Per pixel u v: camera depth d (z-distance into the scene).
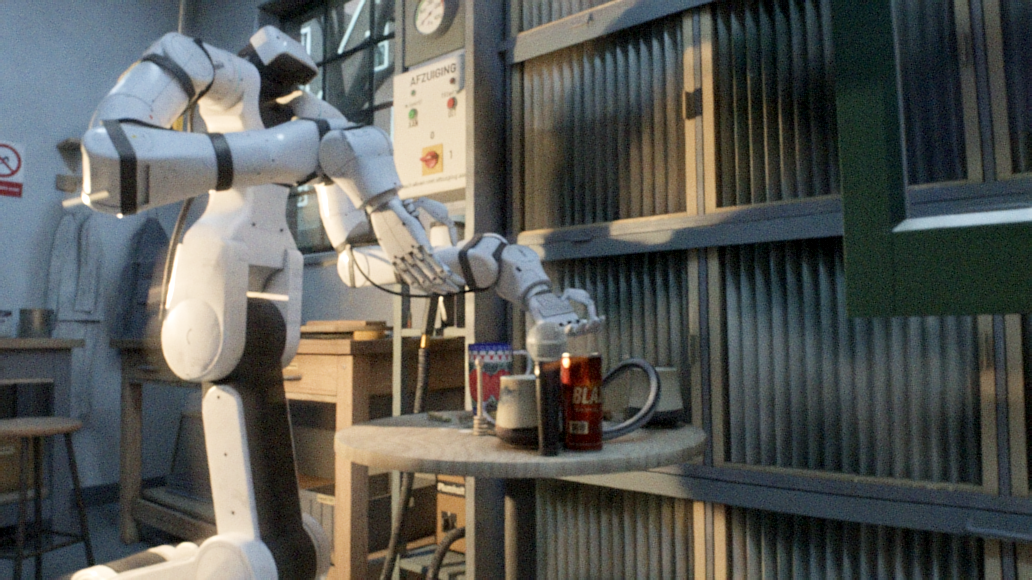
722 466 1.403
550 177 1.737
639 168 1.590
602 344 1.610
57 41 3.613
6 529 3.160
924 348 1.222
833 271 1.327
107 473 3.716
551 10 1.775
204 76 1.078
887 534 1.232
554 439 0.839
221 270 1.195
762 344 1.382
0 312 3.035
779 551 1.330
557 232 1.677
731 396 1.408
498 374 1.203
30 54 3.508
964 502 1.129
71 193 3.649
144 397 3.903
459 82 1.849
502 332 1.788
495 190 1.795
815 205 1.311
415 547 2.282
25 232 3.463
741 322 1.430
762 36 1.406
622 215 1.593
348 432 1.057
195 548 1.453
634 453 0.861
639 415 0.966
